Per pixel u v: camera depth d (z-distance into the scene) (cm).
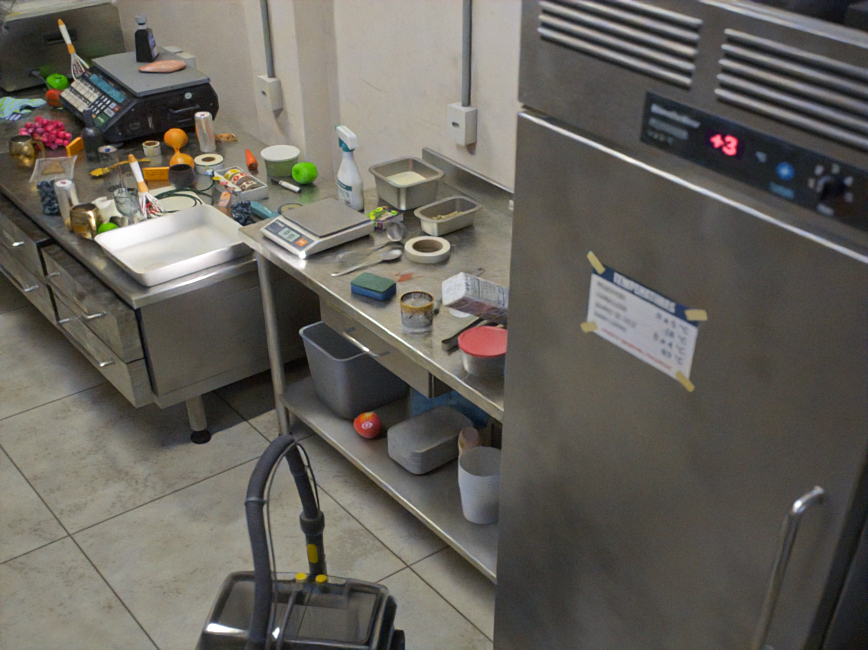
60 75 436.4
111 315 311.0
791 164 139.1
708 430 171.5
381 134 352.1
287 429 352.5
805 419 154.5
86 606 297.8
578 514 210.2
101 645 286.5
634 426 185.7
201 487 337.7
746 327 156.4
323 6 348.8
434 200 319.3
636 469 190.1
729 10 137.3
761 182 144.0
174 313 318.0
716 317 160.2
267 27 358.2
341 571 307.5
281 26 353.7
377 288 274.5
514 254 192.9
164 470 344.6
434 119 326.1
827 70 129.8
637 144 159.1
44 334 410.3
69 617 294.6
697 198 153.9
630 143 160.1
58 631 290.6
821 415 151.9
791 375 153.3
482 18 290.9
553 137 172.5
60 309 353.4
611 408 188.7
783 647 178.2
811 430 154.5
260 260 312.3
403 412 334.4
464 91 305.8
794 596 171.2
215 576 306.5
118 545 317.1
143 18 399.0
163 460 348.6
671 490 184.8
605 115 161.8
